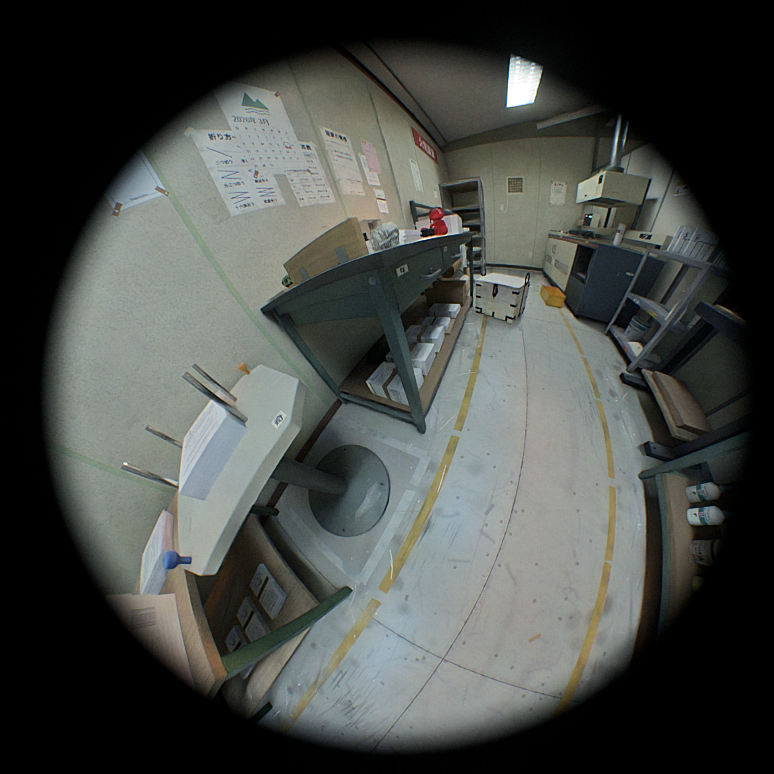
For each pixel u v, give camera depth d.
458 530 0.552
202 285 0.307
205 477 0.170
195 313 0.322
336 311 0.471
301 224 0.526
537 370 0.929
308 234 0.585
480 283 1.283
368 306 0.402
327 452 0.972
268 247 0.461
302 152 0.280
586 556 0.269
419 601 0.385
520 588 0.311
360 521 0.651
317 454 0.980
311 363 0.844
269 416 0.252
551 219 1.417
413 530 0.599
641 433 0.398
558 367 0.886
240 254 0.379
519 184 1.220
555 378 0.846
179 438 0.336
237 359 0.529
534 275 2.168
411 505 0.675
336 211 0.635
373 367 1.126
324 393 1.049
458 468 0.728
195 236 0.203
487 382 0.991
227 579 0.341
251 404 0.304
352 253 0.266
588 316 1.034
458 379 1.070
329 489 0.625
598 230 0.756
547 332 1.130
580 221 1.048
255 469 0.185
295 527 0.689
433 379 0.916
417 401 0.643
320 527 0.676
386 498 0.707
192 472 0.149
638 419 0.444
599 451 0.494
